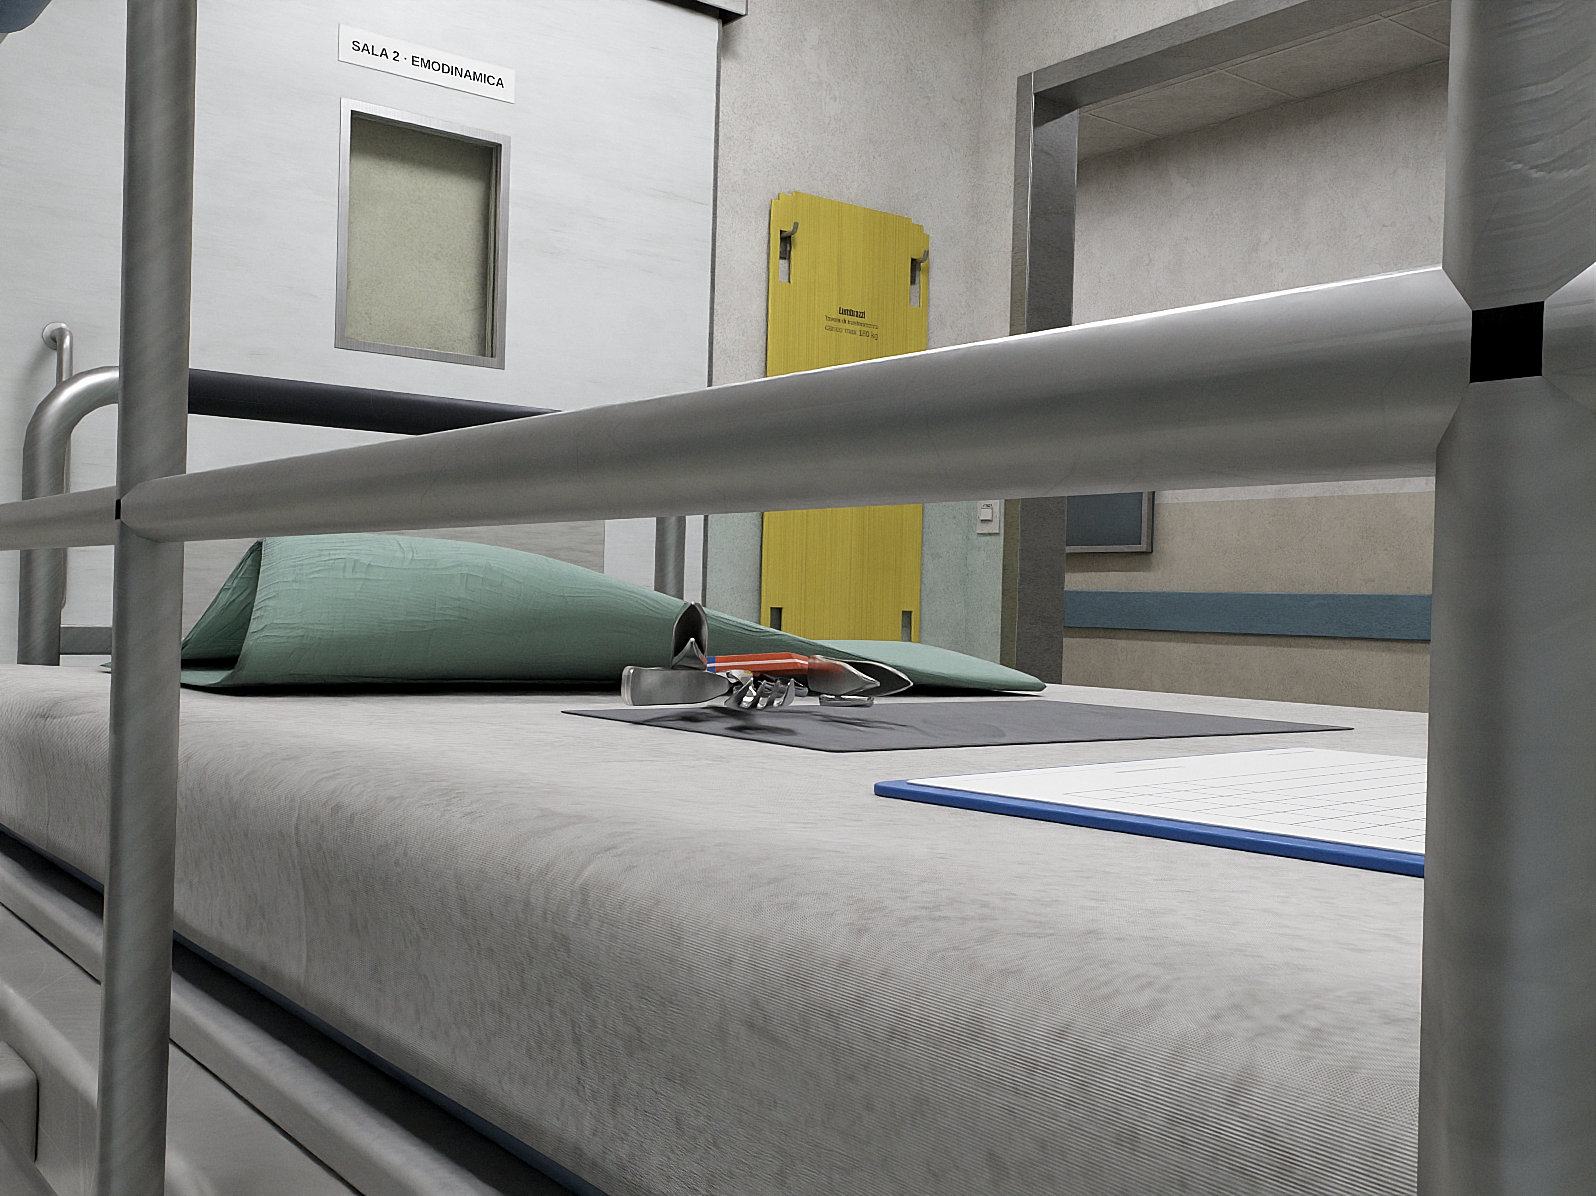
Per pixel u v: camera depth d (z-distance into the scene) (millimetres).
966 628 4092
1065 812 367
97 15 2704
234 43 2845
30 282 2646
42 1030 515
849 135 3828
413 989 366
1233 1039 186
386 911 374
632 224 3364
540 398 3236
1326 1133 170
